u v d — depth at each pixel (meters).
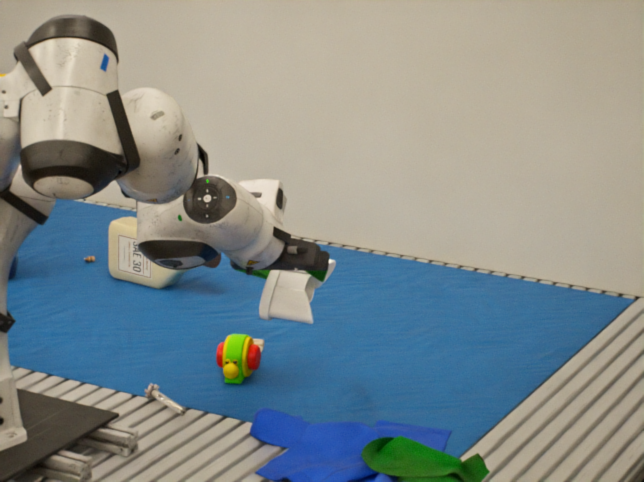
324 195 3.190
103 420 2.223
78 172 1.774
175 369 2.515
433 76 3.011
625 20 2.807
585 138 2.897
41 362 2.530
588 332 2.726
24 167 1.789
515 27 2.908
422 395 2.434
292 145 3.197
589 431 2.337
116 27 3.330
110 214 3.369
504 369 2.548
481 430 2.310
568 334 2.714
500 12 2.915
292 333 2.687
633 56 2.816
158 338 2.648
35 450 2.121
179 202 2.123
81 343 2.617
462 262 3.079
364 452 2.141
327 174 3.174
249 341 2.474
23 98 1.819
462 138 3.014
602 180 2.901
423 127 3.047
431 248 3.104
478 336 2.694
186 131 1.888
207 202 2.103
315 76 3.132
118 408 2.359
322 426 2.250
